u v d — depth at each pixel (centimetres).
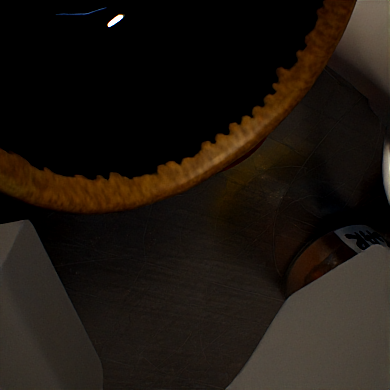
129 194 21.9
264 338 13.9
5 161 19.2
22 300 18.3
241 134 23.0
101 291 37.1
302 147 38.1
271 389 12.9
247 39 24.0
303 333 14.0
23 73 24.4
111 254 35.9
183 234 37.6
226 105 23.5
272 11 23.4
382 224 45.7
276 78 22.9
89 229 34.3
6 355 17.7
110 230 35.0
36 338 18.7
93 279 36.3
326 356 13.4
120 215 34.7
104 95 24.8
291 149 37.8
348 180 41.5
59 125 22.9
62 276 35.2
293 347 13.7
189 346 43.3
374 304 14.5
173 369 43.9
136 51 25.9
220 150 22.9
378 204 44.3
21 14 24.9
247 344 46.2
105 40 26.0
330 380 13.0
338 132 38.8
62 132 22.7
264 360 13.5
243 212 38.8
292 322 14.2
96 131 23.3
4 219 31.6
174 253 38.0
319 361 13.4
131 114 24.2
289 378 13.1
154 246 37.0
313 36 22.3
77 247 34.6
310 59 22.4
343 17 21.7
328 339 13.8
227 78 23.9
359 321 14.1
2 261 17.7
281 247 42.1
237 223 39.1
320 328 14.0
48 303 19.9
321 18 22.0
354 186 42.1
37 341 18.7
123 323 39.3
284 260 43.0
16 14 24.8
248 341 46.0
